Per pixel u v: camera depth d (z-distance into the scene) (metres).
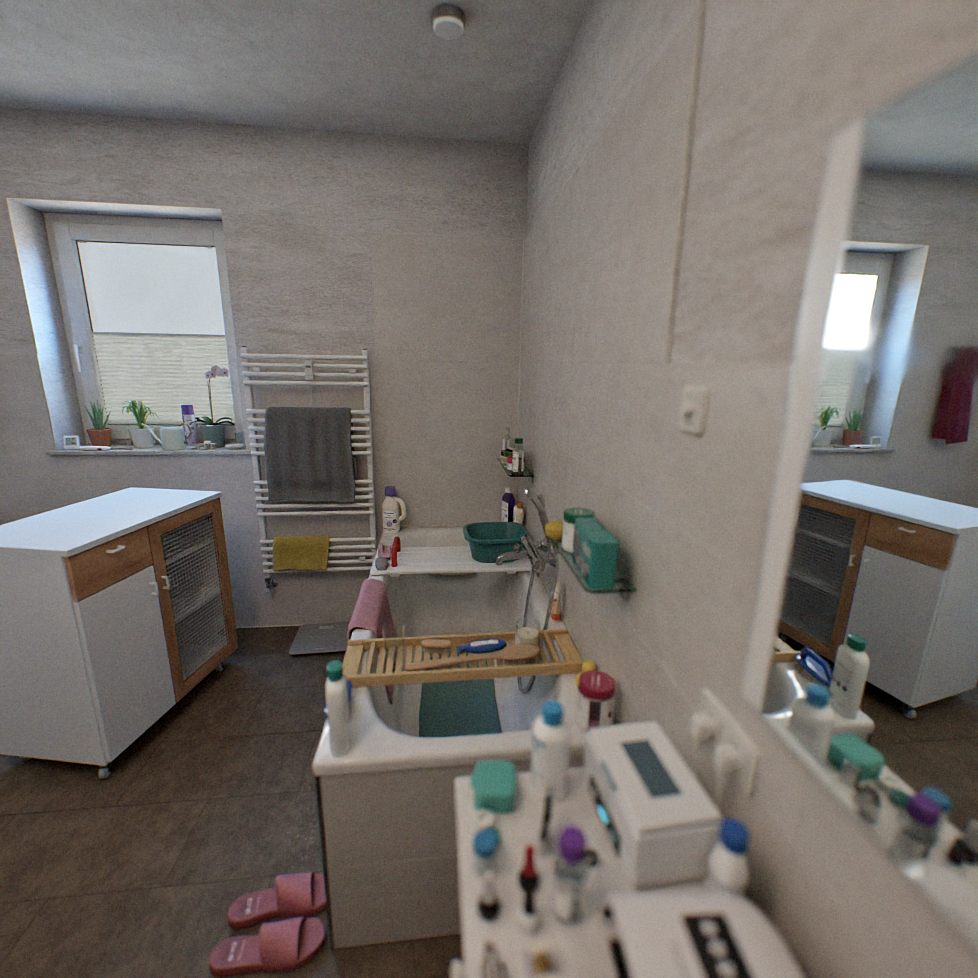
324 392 2.550
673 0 0.958
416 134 2.303
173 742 1.963
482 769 0.851
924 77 0.474
